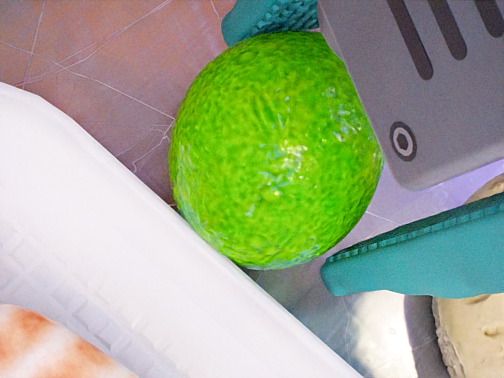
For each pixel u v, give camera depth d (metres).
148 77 0.179
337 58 0.141
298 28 0.159
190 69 0.182
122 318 0.155
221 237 0.143
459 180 0.183
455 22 0.051
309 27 0.164
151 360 0.153
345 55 0.063
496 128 0.051
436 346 0.168
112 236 0.156
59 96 0.174
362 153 0.139
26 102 0.153
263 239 0.140
